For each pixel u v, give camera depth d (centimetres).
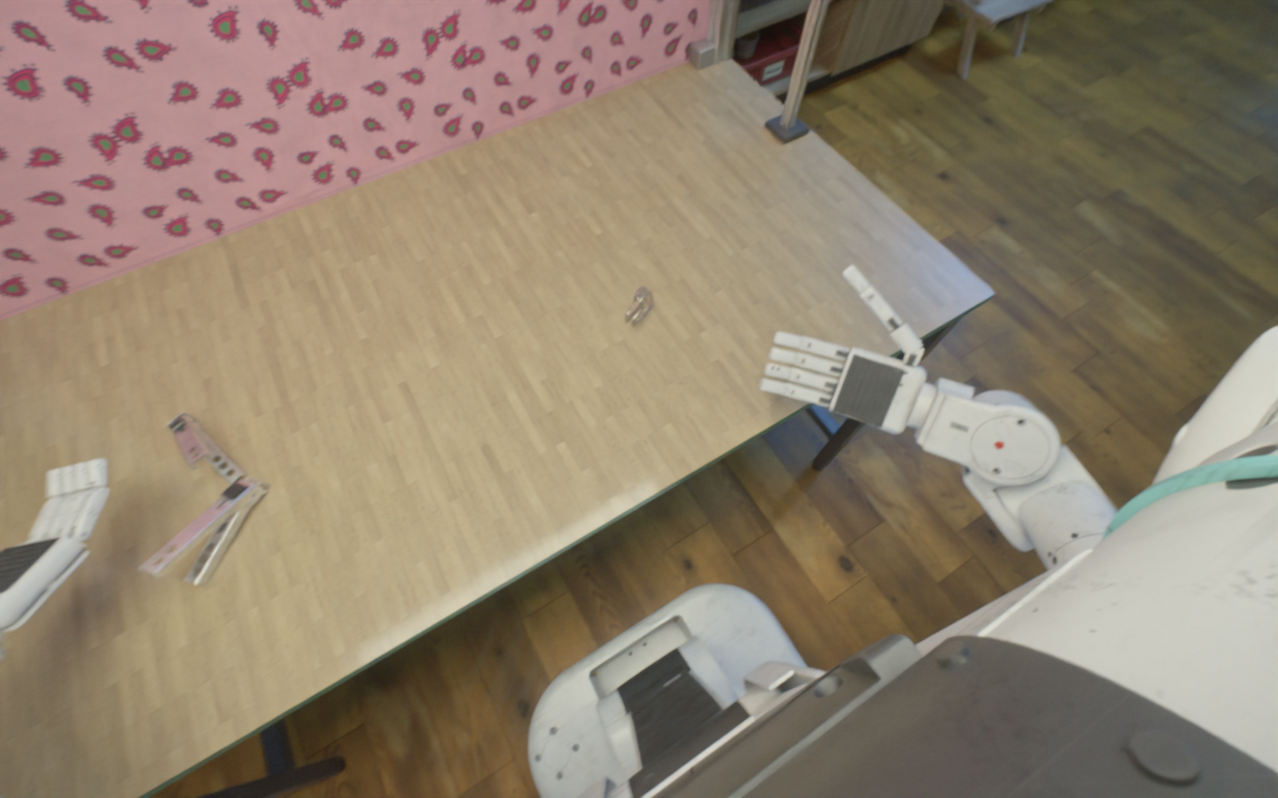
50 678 58.2
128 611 61.3
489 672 130.6
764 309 80.1
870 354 60.4
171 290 82.6
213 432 71.5
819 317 79.4
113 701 57.2
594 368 75.7
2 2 57.0
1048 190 204.6
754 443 157.7
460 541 64.7
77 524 53.5
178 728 56.0
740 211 89.4
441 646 133.4
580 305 80.7
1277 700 6.6
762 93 103.7
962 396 53.1
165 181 77.5
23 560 50.0
